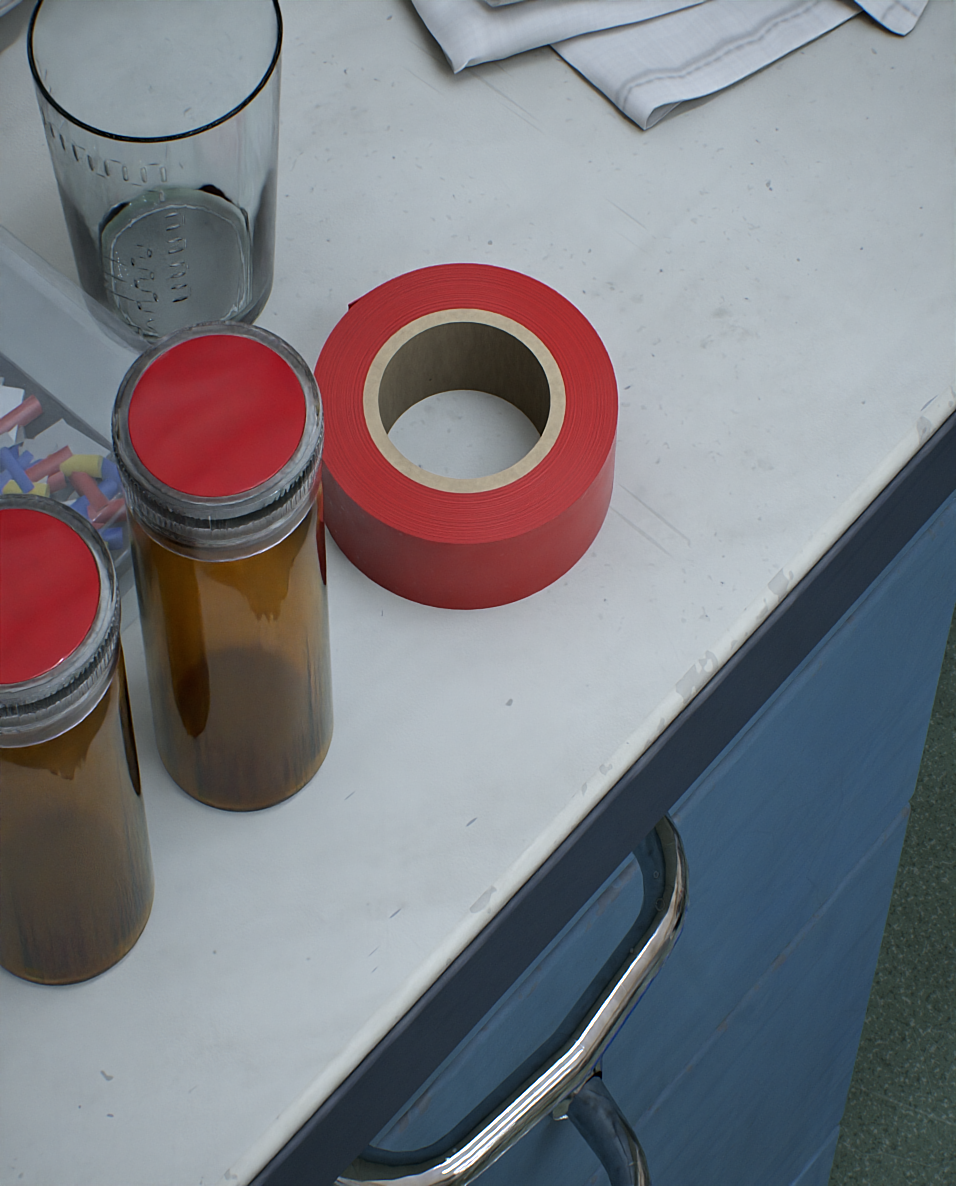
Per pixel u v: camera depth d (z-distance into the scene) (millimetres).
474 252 618
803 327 608
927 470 602
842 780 849
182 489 480
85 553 473
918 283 615
